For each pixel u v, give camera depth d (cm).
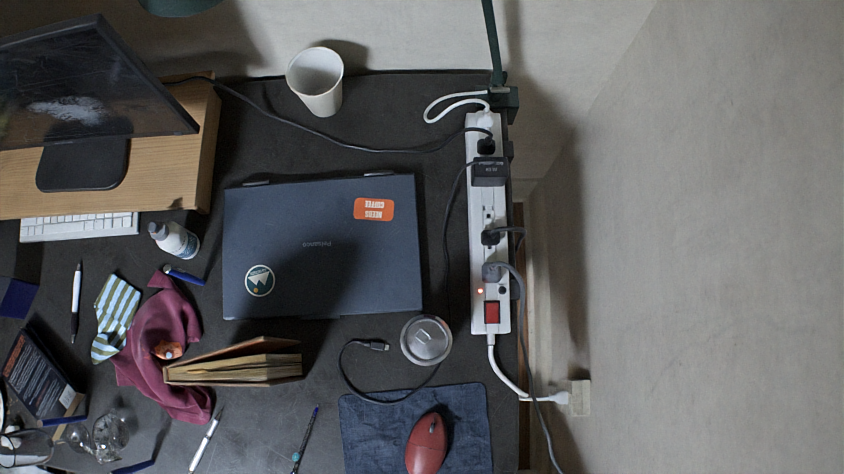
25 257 82.2
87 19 41.2
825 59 34.1
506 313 77.7
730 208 53.8
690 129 62.4
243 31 75.6
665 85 68.5
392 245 81.0
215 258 82.5
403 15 74.3
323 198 82.2
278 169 85.3
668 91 67.8
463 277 82.3
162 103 60.2
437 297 81.7
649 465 73.5
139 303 81.0
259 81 88.5
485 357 80.1
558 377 132.8
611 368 94.1
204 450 76.9
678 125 65.8
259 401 78.5
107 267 82.1
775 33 41.0
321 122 86.8
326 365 79.7
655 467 71.3
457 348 80.4
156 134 69.9
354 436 77.5
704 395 58.8
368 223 81.5
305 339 80.4
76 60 47.2
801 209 40.4
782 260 43.8
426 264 82.6
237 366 66.4
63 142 69.8
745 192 50.4
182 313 79.5
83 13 63.2
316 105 80.6
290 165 85.4
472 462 76.9
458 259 82.8
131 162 76.0
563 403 108.7
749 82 47.3
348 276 80.1
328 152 85.8
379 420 78.0
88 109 59.6
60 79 50.7
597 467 98.2
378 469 76.6
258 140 86.2
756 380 47.5
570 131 117.1
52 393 73.5
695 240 62.7
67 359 78.9
